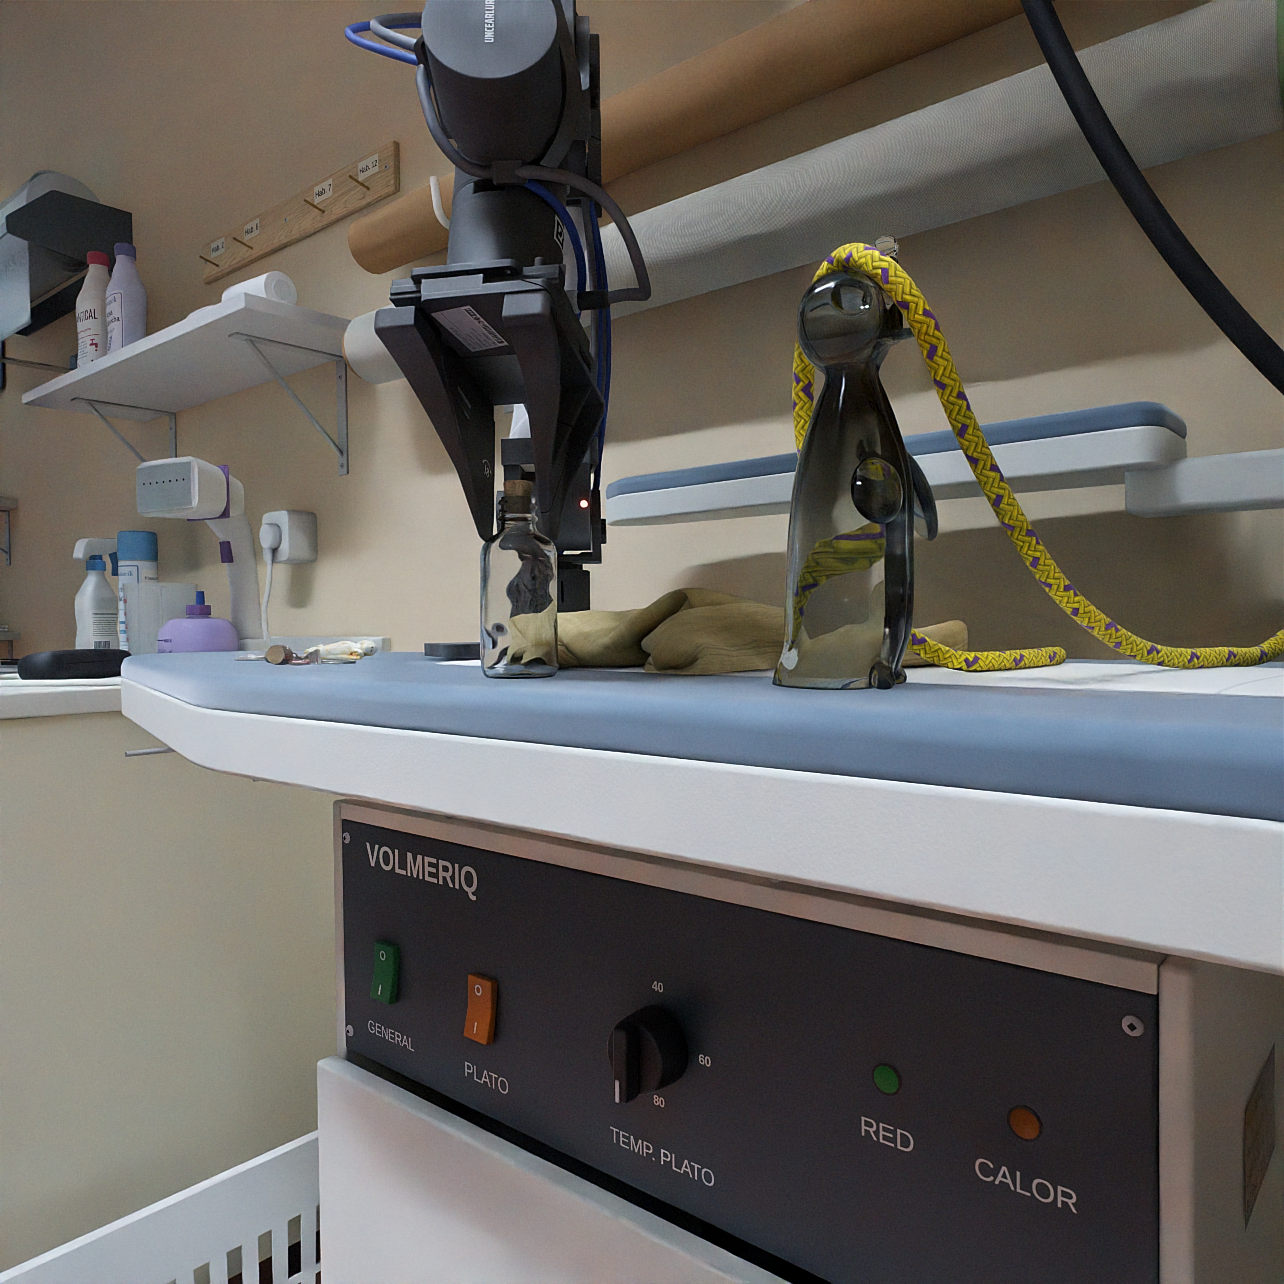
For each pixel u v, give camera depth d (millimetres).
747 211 874
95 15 2061
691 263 930
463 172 473
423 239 1239
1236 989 417
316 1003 1336
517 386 504
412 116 1370
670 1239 491
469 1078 614
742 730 340
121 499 2030
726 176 1027
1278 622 718
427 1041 641
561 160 470
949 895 293
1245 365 728
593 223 726
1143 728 262
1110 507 791
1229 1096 405
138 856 1155
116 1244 1060
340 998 707
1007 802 281
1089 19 793
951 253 871
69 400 1751
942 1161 412
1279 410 715
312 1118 1332
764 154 996
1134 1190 363
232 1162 1245
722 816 346
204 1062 1217
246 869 1258
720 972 485
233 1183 1162
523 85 409
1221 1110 391
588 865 542
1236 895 244
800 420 425
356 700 493
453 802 444
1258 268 721
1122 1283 367
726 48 913
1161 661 444
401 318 429
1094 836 266
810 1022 452
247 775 567
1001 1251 396
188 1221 1118
